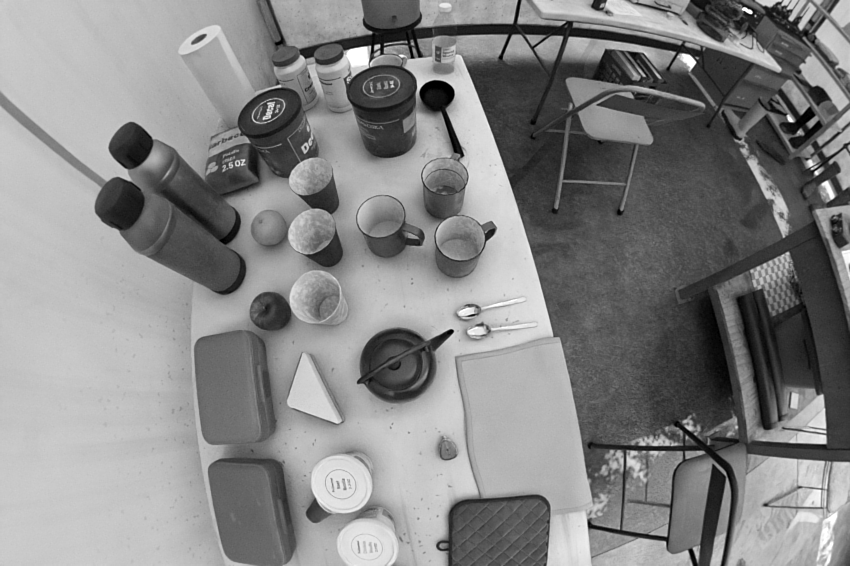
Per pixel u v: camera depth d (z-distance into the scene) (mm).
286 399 563
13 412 199
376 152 707
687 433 959
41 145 286
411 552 474
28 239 277
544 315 609
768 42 1118
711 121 1687
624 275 1407
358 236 662
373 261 645
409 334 524
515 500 492
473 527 478
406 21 1306
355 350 592
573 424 536
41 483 203
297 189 608
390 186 698
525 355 583
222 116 725
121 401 445
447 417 554
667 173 1598
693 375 1249
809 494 927
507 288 626
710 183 1589
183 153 759
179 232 427
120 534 312
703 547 501
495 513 485
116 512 328
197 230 478
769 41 1106
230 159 674
